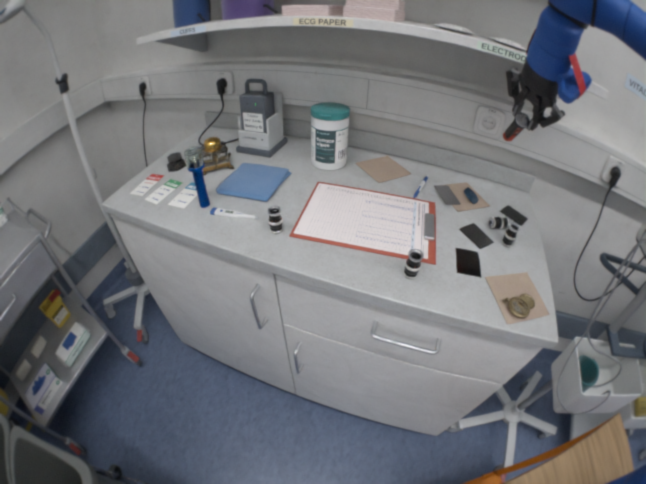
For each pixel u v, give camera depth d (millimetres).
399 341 602
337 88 842
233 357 1134
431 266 623
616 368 627
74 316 1104
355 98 845
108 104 1250
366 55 802
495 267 623
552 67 325
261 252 637
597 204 782
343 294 597
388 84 784
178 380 1255
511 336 513
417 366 707
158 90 1041
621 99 543
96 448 902
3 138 677
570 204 833
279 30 822
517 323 516
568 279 1008
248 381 1295
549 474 355
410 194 809
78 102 1016
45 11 594
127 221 773
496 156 854
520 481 360
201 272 775
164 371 1278
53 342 978
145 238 788
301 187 814
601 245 857
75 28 828
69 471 381
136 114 1247
